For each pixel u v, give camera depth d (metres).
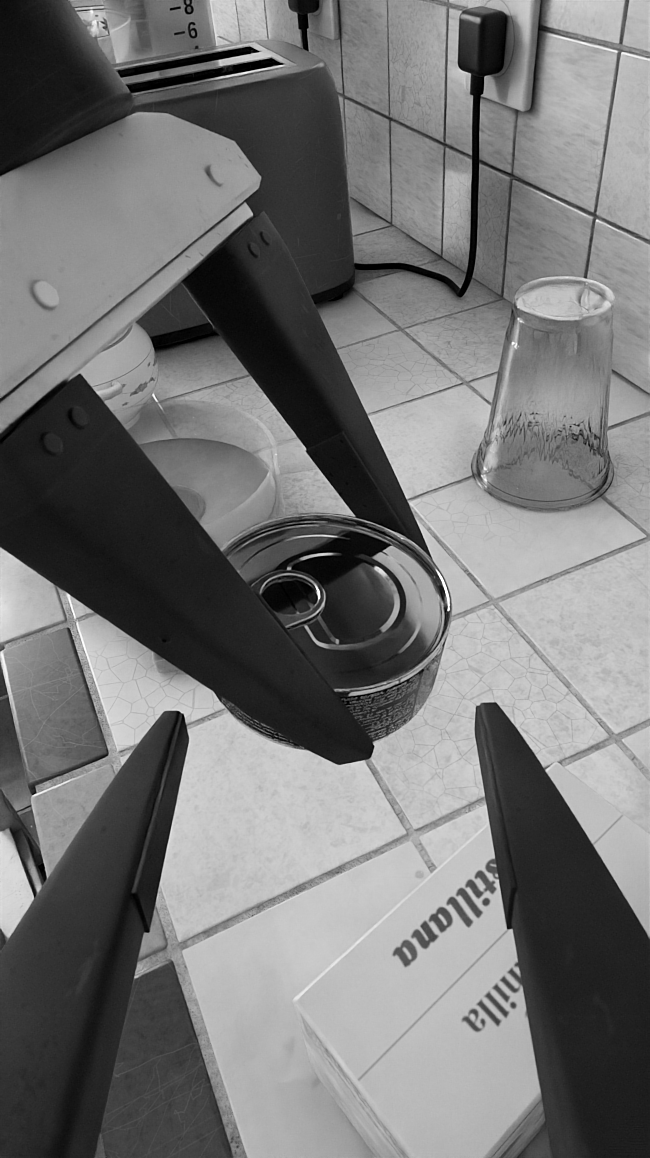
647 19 0.500
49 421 0.157
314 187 0.686
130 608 0.171
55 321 0.157
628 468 0.551
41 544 0.159
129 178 0.188
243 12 1.060
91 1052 0.149
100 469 0.164
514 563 0.493
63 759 0.416
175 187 0.202
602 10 0.529
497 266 0.732
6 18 0.156
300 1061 0.308
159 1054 0.314
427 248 0.839
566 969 0.154
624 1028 0.144
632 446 0.568
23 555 0.163
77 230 0.169
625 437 0.576
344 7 0.824
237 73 0.642
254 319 0.237
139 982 0.334
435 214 0.799
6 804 1.210
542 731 0.405
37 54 0.159
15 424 0.158
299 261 0.718
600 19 0.533
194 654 0.182
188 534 0.180
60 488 0.154
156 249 0.188
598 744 0.398
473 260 0.710
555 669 0.434
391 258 0.828
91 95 0.166
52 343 0.155
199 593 0.178
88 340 0.180
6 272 0.151
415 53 0.736
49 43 0.161
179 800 0.393
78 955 0.163
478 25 0.593
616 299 0.607
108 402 0.587
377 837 0.371
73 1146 0.138
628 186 0.559
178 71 0.663
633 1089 0.136
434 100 0.734
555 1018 0.147
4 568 0.528
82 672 0.458
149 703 0.438
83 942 0.165
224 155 0.226
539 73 0.601
